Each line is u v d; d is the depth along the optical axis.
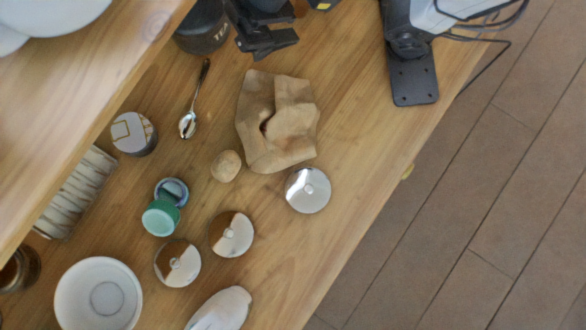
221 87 0.972
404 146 0.960
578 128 1.839
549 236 1.797
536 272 1.783
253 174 0.954
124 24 0.527
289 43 0.817
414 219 1.804
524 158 1.827
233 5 0.733
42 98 0.519
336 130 0.963
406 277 1.782
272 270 0.935
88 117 0.517
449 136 1.836
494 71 1.862
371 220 0.946
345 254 0.938
